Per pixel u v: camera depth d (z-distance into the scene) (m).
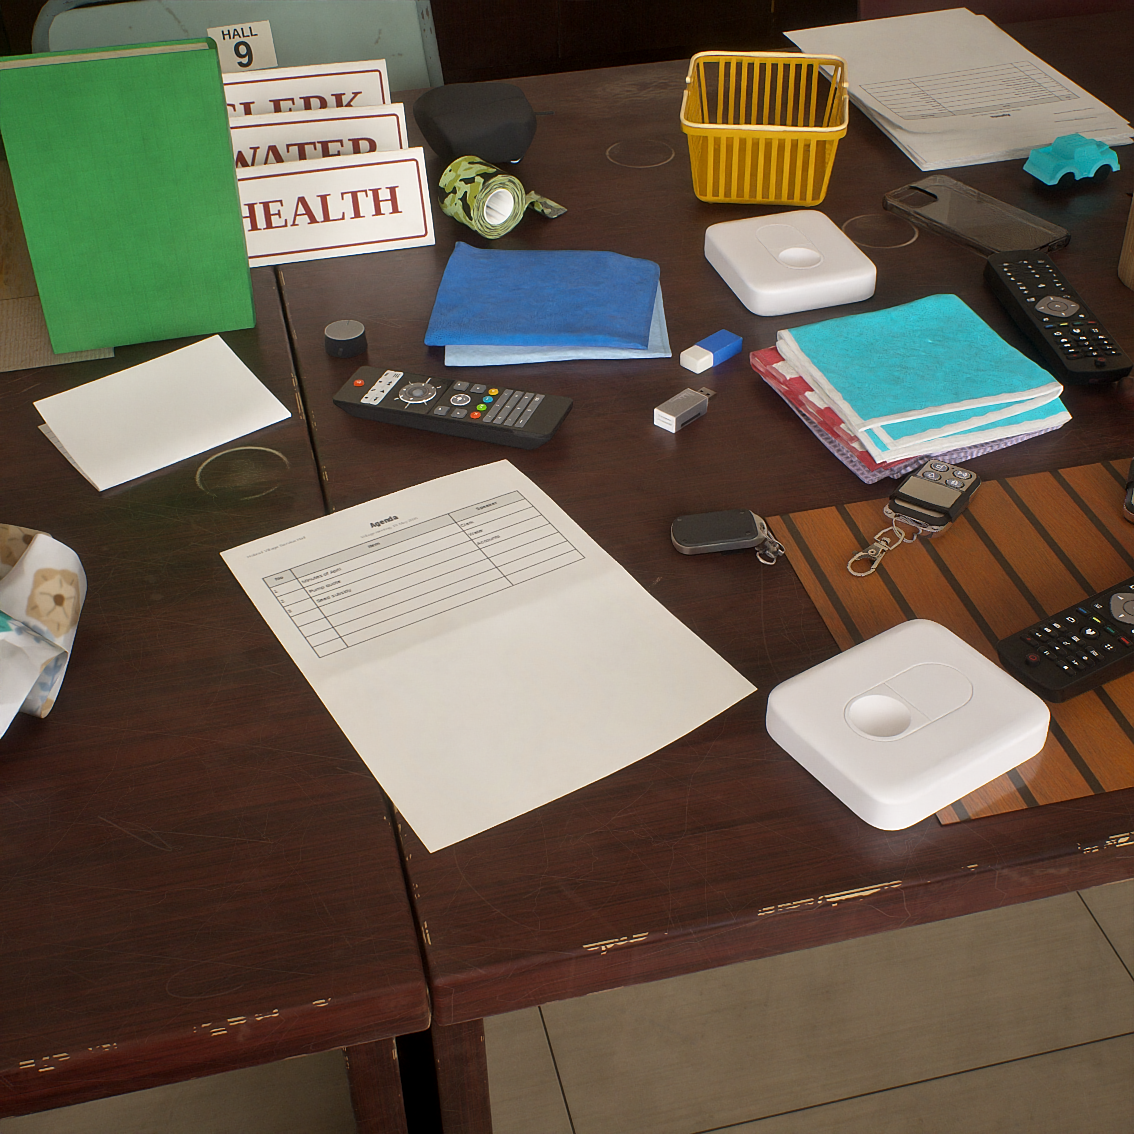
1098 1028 1.615
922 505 1.023
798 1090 1.567
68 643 0.936
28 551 0.940
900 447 1.069
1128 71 1.627
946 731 0.847
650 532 1.032
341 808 0.847
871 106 1.523
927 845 0.818
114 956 0.773
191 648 0.951
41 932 0.786
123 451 1.106
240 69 1.824
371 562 1.010
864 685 0.877
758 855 0.815
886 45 1.651
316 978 0.760
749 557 1.009
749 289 1.244
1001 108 1.516
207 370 1.173
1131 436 1.107
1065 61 1.652
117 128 1.131
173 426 1.128
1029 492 1.055
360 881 0.807
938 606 0.965
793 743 0.861
